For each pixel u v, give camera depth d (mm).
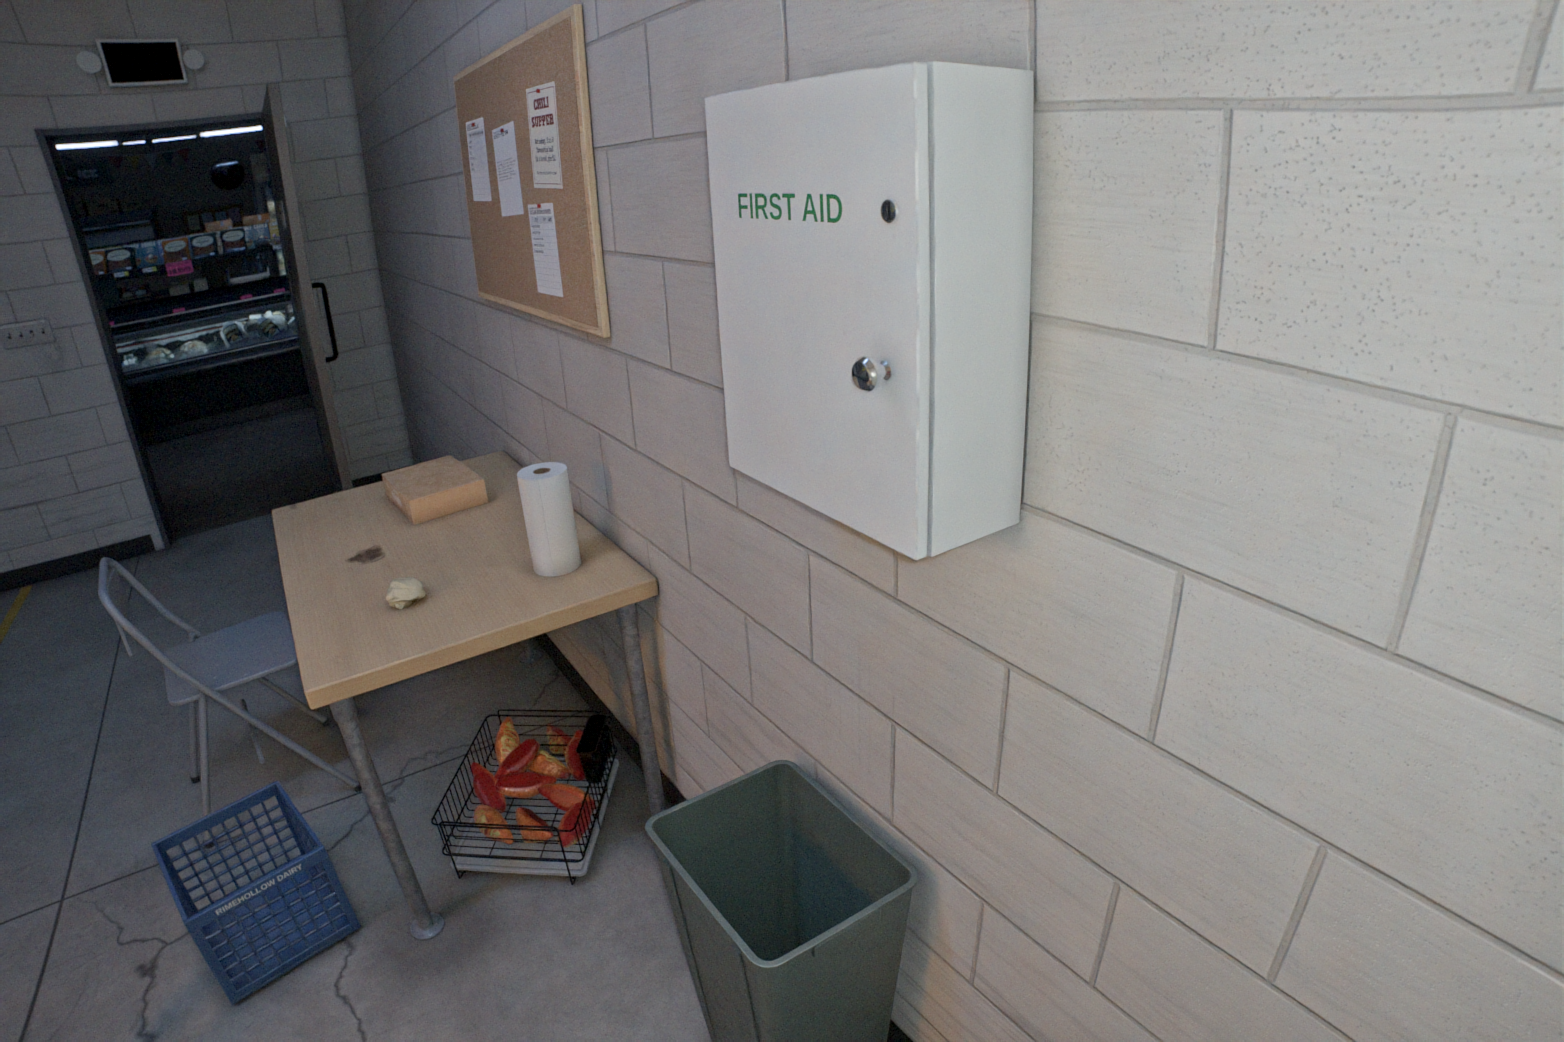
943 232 726
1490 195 461
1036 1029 1115
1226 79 585
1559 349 453
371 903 1887
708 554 1599
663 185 1376
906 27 842
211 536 4084
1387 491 571
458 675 2839
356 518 2238
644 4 1273
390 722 2586
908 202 710
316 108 3765
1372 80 498
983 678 1031
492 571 1901
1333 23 507
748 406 1027
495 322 2447
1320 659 650
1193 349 684
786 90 802
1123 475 782
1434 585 555
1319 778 672
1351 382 575
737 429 1065
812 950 1120
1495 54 439
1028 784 1008
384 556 1999
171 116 3403
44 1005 1581
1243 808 748
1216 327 660
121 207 12935
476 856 1934
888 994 1308
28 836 2050
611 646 2278
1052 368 820
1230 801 760
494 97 1934
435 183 2721
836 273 819
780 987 1112
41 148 3153
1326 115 531
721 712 1754
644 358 1612
